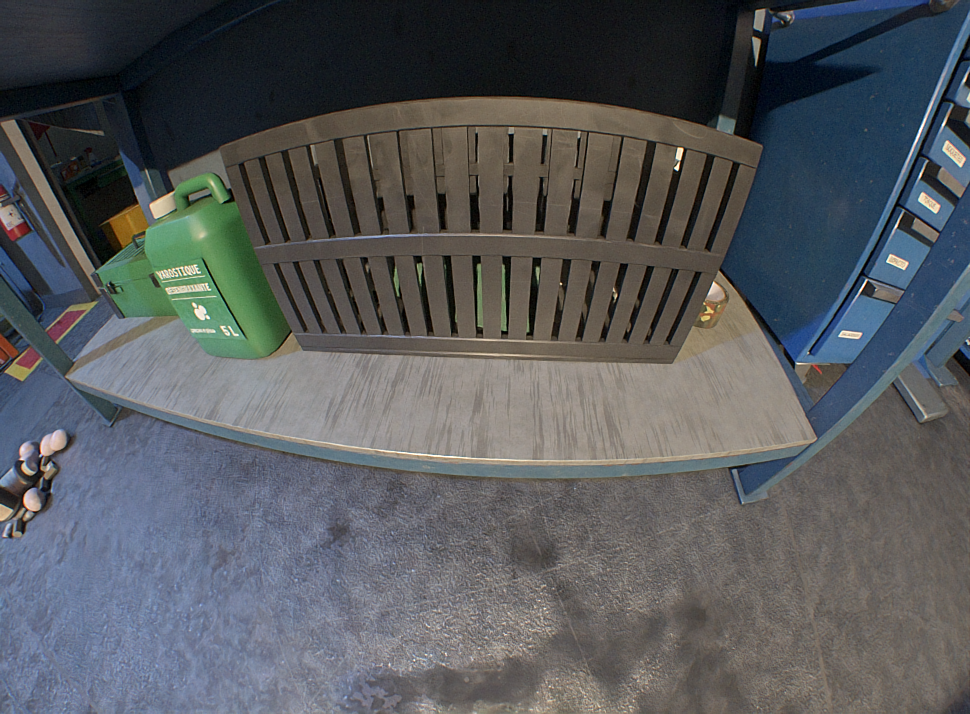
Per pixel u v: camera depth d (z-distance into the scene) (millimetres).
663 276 322
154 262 280
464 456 323
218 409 345
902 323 182
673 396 379
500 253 314
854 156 274
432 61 536
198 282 306
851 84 224
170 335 460
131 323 496
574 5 430
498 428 349
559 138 233
